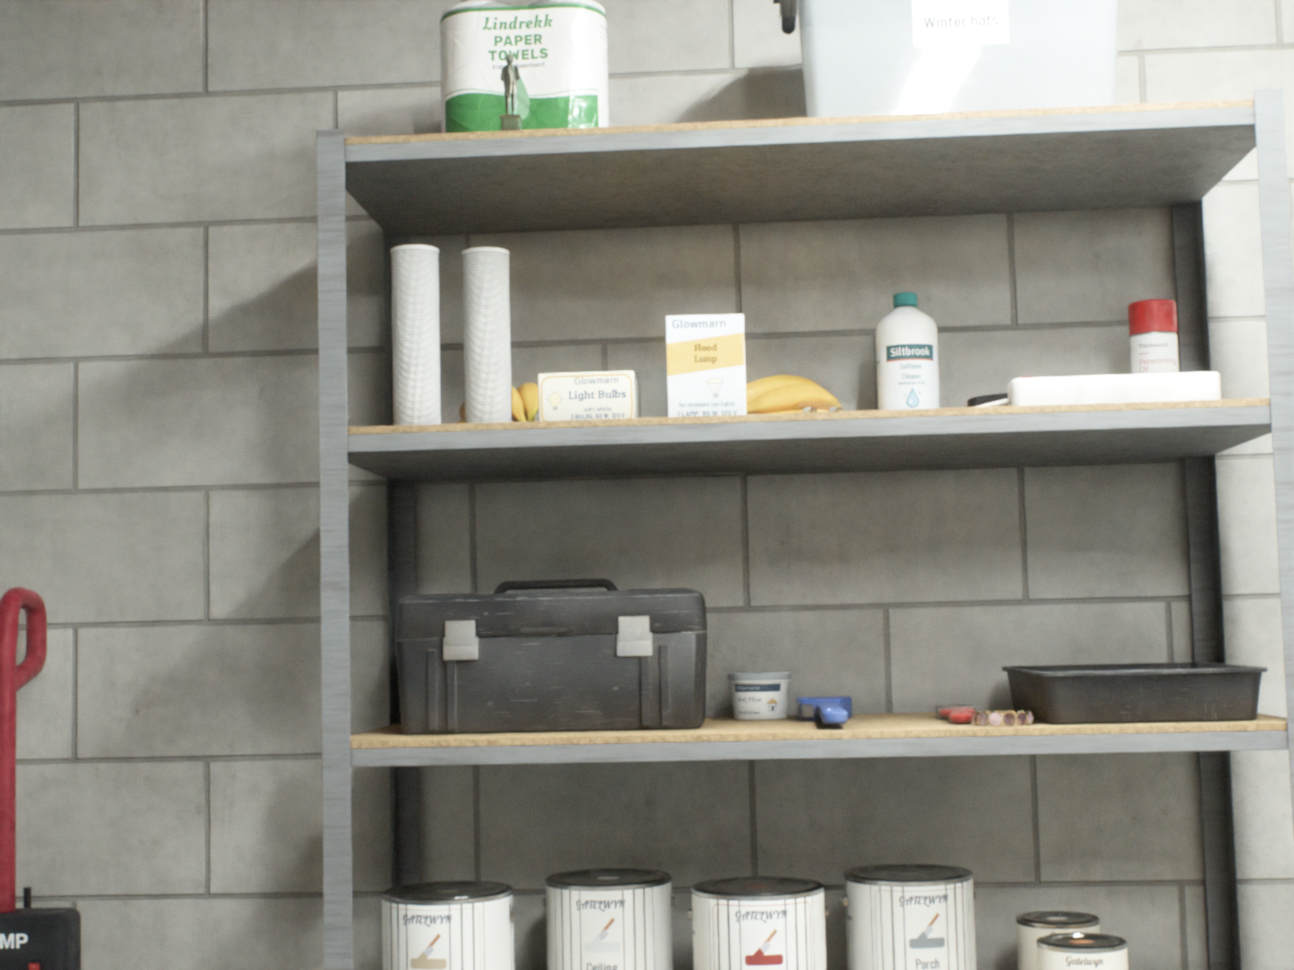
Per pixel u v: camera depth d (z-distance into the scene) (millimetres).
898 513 2515
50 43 2658
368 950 2516
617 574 2535
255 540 2575
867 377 2534
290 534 2573
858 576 2512
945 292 2536
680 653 2184
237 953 2529
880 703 2495
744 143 2134
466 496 2560
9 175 2646
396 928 2149
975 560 2502
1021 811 2470
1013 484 2507
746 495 2532
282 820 2540
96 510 2595
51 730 2573
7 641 2403
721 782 2502
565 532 2545
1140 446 2297
